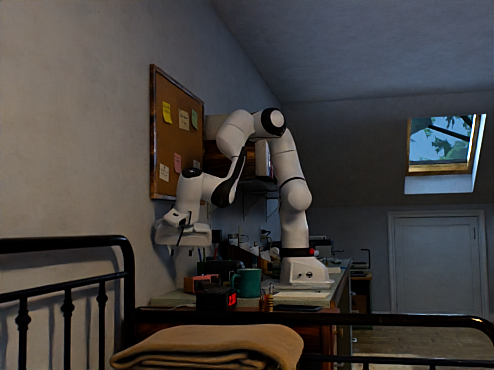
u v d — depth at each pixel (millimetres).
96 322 1487
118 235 1503
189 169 1836
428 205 5719
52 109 1309
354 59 3686
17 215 1165
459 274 5612
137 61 1817
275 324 1374
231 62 3138
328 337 1497
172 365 1189
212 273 2085
